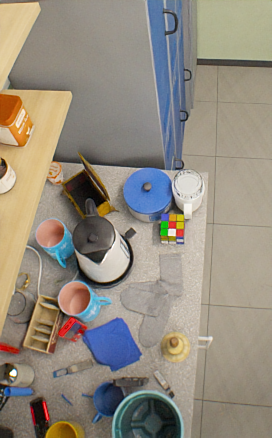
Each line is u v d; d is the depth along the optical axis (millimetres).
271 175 2278
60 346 1004
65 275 1138
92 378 944
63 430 864
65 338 1017
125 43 946
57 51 999
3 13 806
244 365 1648
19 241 787
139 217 1208
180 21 1828
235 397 1564
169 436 840
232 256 1996
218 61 2866
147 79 1039
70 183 1275
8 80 1122
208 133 2521
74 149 1388
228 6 2468
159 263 1137
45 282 1128
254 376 1611
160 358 964
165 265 1129
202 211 1231
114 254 996
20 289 1104
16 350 983
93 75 1055
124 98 1117
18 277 1143
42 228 1145
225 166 2352
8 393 808
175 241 1151
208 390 1596
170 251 1158
